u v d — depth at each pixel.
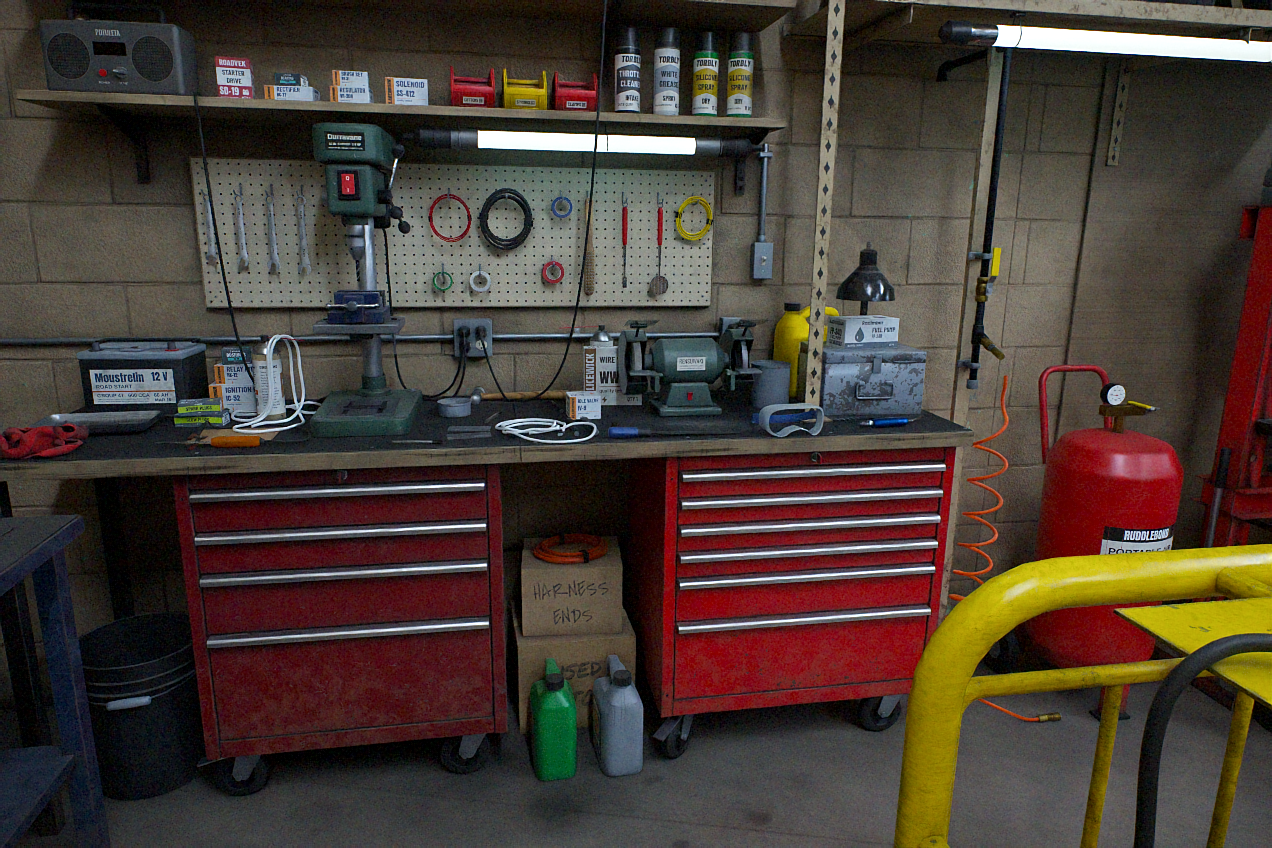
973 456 2.827
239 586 1.899
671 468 2.020
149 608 2.443
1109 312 2.776
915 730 0.803
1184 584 0.801
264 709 1.978
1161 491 2.281
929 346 2.703
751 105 2.239
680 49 2.350
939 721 0.788
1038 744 2.342
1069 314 2.768
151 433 1.962
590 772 2.194
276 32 2.160
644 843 1.944
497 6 2.123
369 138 1.891
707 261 2.482
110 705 1.949
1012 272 2.695
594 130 2.310
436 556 1.967
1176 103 2.646
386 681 2.017
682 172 2.408
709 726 2.404
